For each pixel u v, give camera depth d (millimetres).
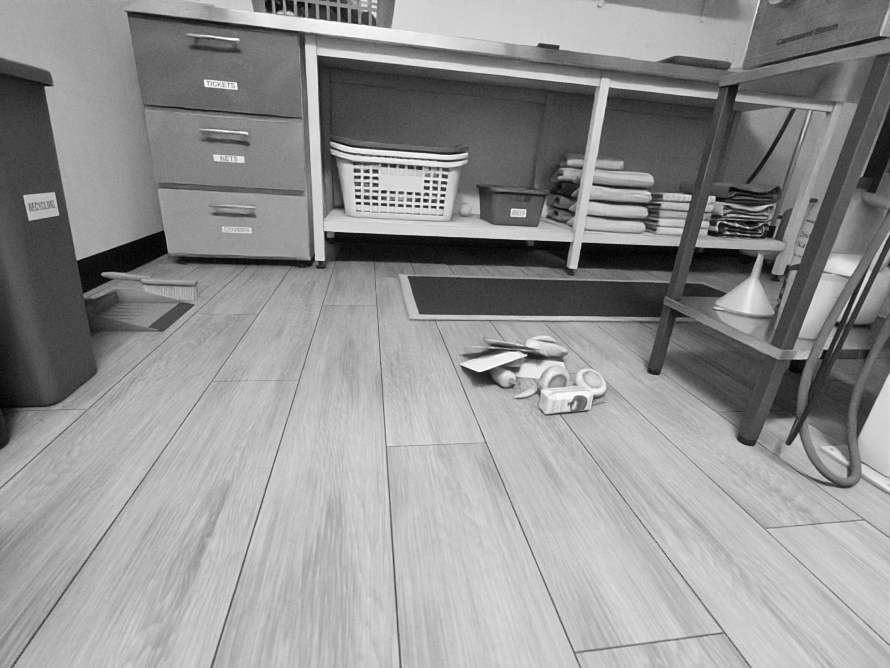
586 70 1845
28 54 1219
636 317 1573
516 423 878
